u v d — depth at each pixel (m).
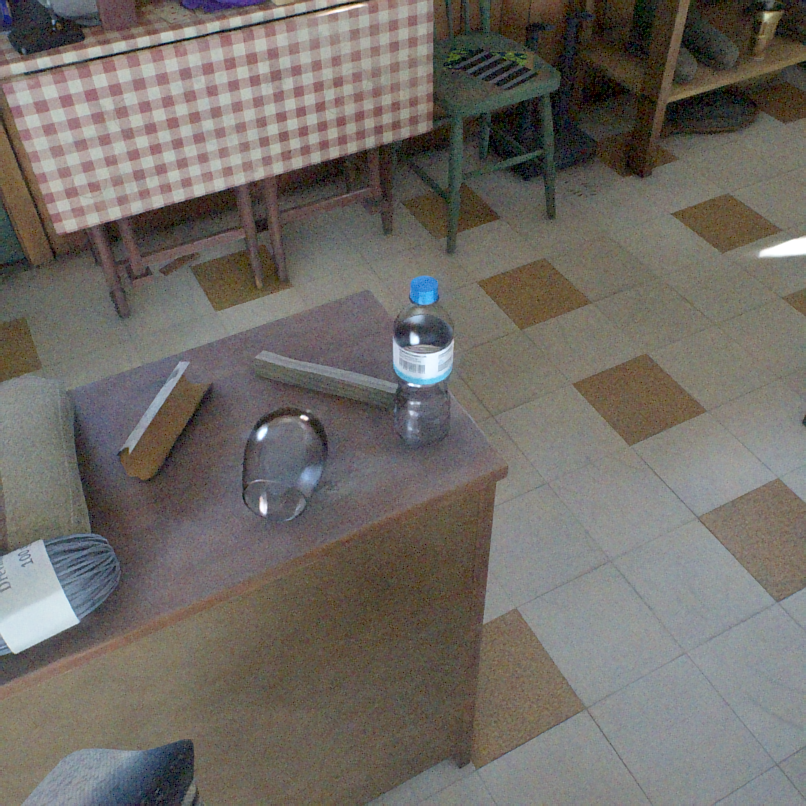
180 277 2.440
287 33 1.926
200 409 0.979
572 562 1.764
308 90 2.039
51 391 0.914
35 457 0.854
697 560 1.763
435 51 2.414
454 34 2.669
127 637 0.791
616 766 1.481
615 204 2.659
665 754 1.494
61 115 1.811
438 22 2.616
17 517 0.815
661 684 1.581
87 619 0.796
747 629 1.655
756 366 2.153
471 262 2.468
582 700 1.561
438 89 2.258
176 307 2.349
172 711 0.918
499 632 1.657
